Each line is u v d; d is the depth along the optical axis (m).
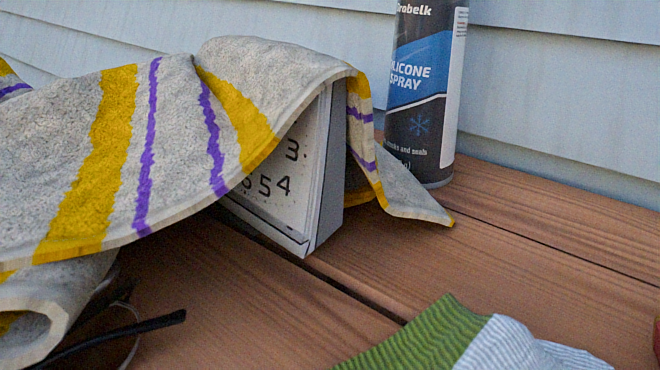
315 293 0.177
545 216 0.267
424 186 0.288
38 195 0.157
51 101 0.194
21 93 0.231
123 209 0.155
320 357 0.146
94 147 0.190
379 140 0.381
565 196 0.300
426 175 0.289
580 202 0.292
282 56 0.211
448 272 0.200
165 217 0.149
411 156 0.288
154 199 0.157
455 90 0.303
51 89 0.197
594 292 0.196
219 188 0.158
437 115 0.291
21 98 0.193
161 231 0.210
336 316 0.166
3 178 0.166
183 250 0.197
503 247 0.226
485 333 0.134
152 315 0.157
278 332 0.155
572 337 0.167
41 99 0.192
